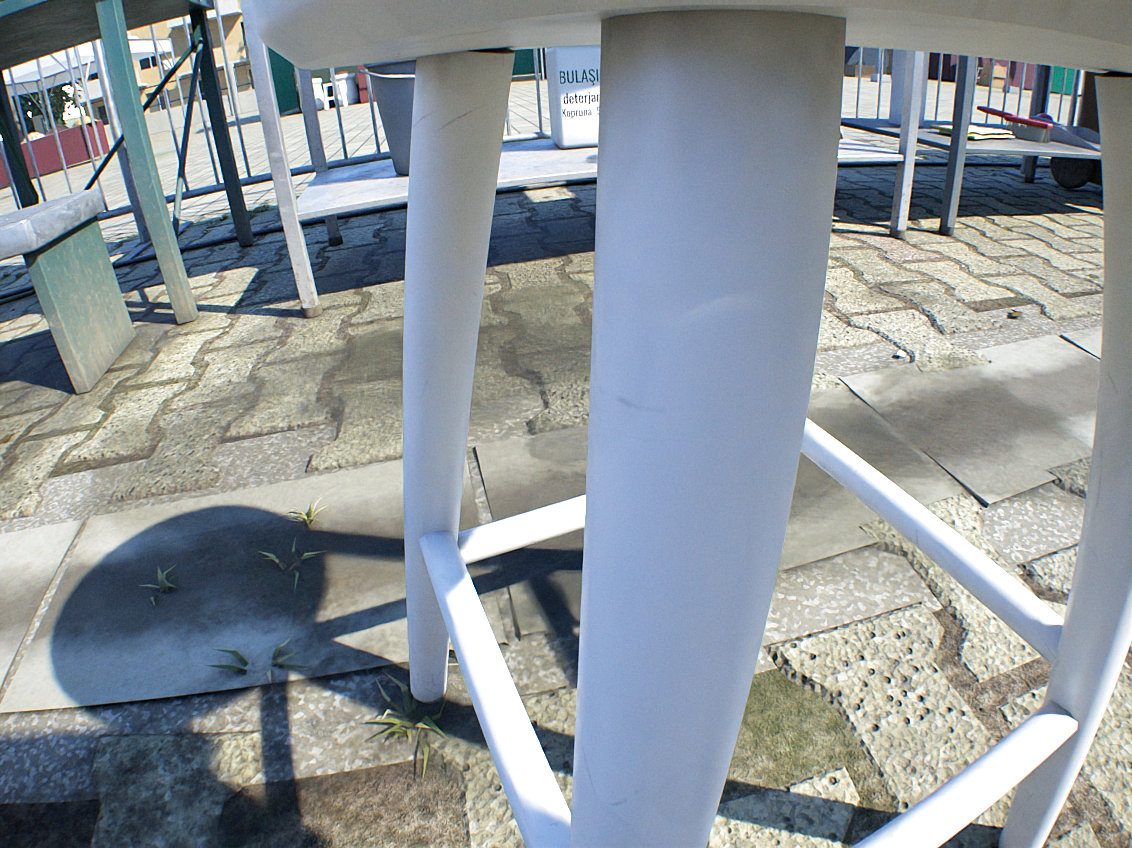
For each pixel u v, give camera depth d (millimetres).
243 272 1501
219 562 605
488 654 265
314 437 804
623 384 88
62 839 340
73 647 501
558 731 429
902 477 648
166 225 1116
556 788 214
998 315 1006
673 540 90
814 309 83
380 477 713
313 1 81
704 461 84
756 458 85
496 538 372
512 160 1335
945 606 492
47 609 543
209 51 1450
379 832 368
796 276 78
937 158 2458
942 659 446
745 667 101
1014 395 774
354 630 523
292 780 402
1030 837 277
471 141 213
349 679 482
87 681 466
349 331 1087
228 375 977
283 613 543
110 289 1091
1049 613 246
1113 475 176
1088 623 205
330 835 365
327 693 470
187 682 470
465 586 301
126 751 408
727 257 75
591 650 106
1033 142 1513
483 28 82
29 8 822
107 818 357
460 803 387
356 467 740
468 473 712
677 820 110
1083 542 202
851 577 537
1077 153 1393
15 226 791
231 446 799
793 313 80
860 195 1786
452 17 73
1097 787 324
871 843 200
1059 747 238
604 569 99
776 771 387
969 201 1744
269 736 434
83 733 423
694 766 105
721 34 67
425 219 232
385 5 74
